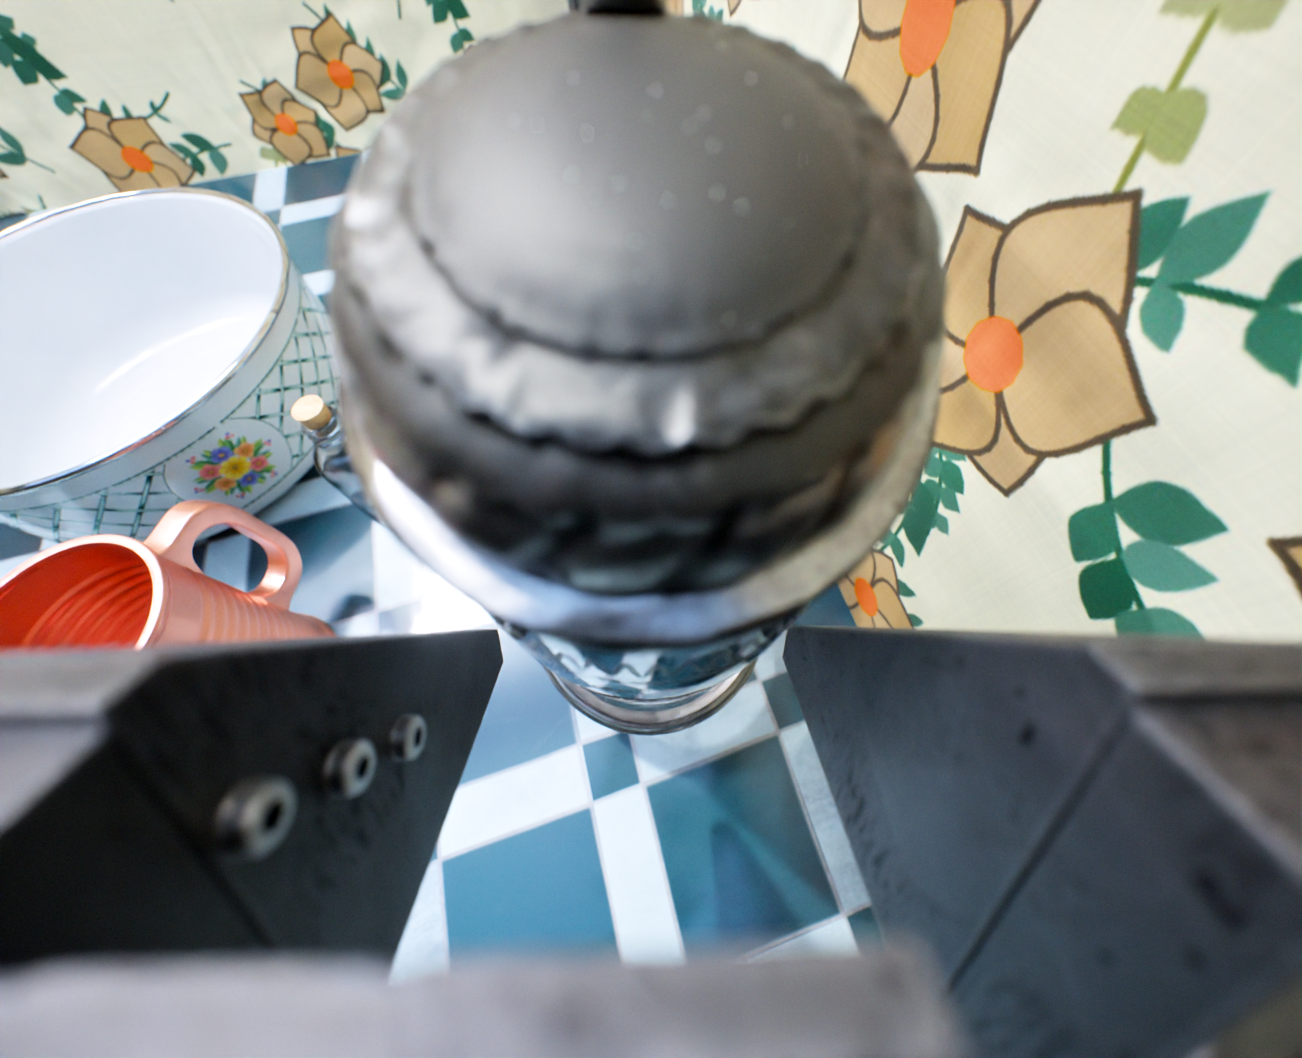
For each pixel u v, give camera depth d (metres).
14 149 0.437
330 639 0.067
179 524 0.209
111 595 0.216
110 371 0.374
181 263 0.368
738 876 0.237
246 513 0.236
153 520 0.277
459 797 0.253
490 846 0.243
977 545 0.179
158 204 0.335
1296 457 0.093
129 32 0.403
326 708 0.058
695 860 0.240
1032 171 0.126
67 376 0.356
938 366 0.054
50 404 0.348
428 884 0.236
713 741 0.263
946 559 0.197
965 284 0.155
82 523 0.262
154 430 0.241
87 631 0.214
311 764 0.055
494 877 0.237
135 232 0.344
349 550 0.315
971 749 0.056
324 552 0.314
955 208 0.152
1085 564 0.140
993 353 0.152
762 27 0.228
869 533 0.060
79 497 0.246
